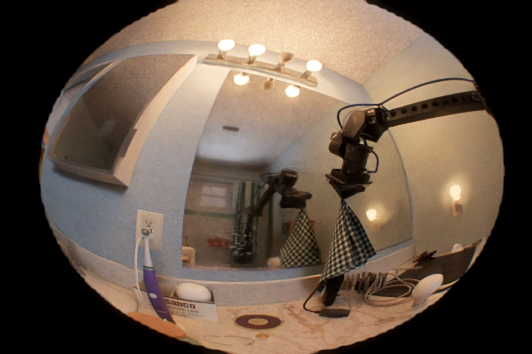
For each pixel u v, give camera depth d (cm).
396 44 64.3
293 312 25.6
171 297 18.6
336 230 40.1
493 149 20.6
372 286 33.6
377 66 99.4
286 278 39.1
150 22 33.7
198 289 23.4
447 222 49.2
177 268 31.2
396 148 91.5
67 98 61.2
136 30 35.8
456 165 51.2
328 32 73.4
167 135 45.3
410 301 13.5
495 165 19.6
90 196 28.4
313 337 10.4
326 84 94.2
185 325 11.7
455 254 27.8
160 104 43.7
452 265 19.4
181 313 16.5
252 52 64.1
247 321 19.2
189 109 51.7
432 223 58.5
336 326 14.2
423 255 45.9
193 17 50.0
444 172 58.7
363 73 111.9
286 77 79.7
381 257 52.0
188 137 47.6
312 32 75.9
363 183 39.9
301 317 22.0
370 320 12.4
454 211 46.9
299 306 29.6
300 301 33.5
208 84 59.8
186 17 47.3
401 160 87.9
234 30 74.5
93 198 28.8
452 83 39.6
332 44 85.9
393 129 95.8
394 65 84.4
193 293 21.7
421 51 48.9
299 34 79.5
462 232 36.1
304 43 88.7
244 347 5.9
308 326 16.5
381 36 61.7
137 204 34.6
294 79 80.9
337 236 38.2
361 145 36.4
